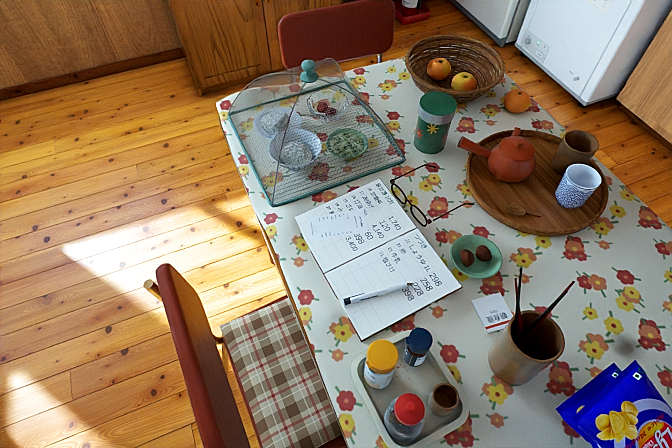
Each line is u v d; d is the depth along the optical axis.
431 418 0.701
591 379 0.738
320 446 0.897
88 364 1.463
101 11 2.137
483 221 0.930
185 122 2.154
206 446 0.600
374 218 0.909
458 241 0.876
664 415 0.595
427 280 0.824
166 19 2.284
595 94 2.096
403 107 1.145
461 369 0.749
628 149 2.028
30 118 2.178
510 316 0.801
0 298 1.606
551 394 0.724
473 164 1.015
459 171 1.013
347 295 0.818
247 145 1.066
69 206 1.853
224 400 0.712
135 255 1.710
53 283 1.641
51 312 1.573
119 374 1.443
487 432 0.691
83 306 1.585
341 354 0.764
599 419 0.597
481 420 0.701
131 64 2.380
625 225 0.921
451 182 0.994
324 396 0.926
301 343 0.994
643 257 0.876
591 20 1.957
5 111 2.210
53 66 2.239
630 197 0.964
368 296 0.805
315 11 1.246
